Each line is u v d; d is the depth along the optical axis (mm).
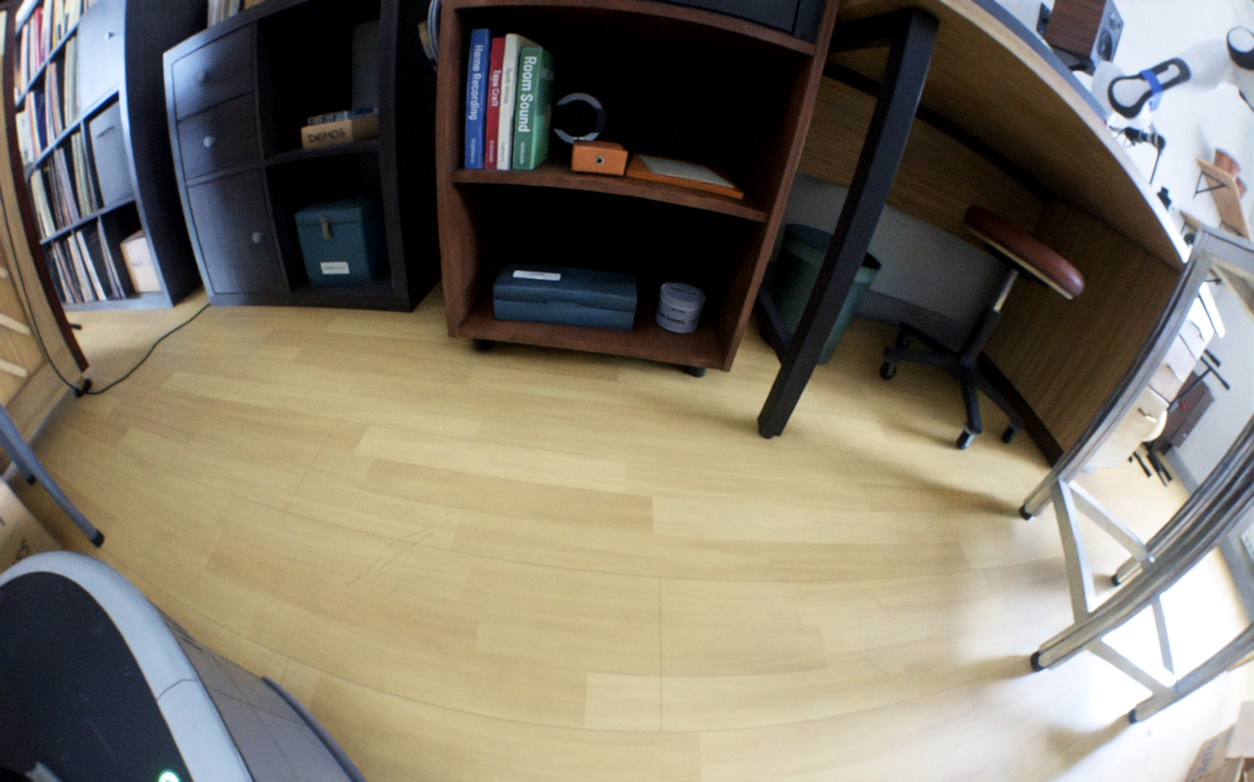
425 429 621
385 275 913
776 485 647
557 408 704
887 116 352
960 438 788
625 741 350
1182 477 1084
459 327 721
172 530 370
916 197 893
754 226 641
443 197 551
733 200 604
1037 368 906
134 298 729
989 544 598
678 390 790
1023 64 223
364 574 430
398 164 644
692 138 913
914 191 882
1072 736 287
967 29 232
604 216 1069
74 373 407
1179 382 491
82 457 360
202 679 130
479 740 325
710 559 532
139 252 661
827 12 344
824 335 571
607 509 569
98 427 422
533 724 350
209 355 657
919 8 248
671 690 398
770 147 571
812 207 1047
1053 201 759
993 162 760
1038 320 895
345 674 337
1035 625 461
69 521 269
